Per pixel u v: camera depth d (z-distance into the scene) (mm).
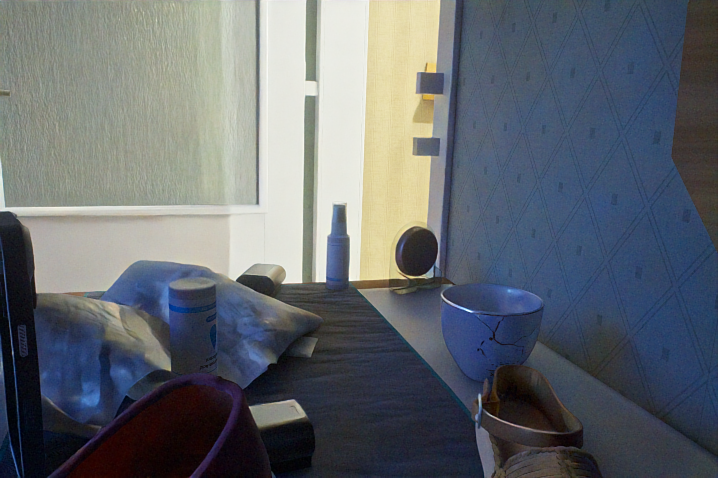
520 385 470
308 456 388
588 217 613
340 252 765
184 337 391
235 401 274
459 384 522
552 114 669
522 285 738
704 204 320
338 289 775
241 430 266
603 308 594
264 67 1713
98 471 257
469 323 497
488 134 812
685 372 496
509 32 753
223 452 252
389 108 1982
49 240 1650
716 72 311
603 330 594
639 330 546
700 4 320
